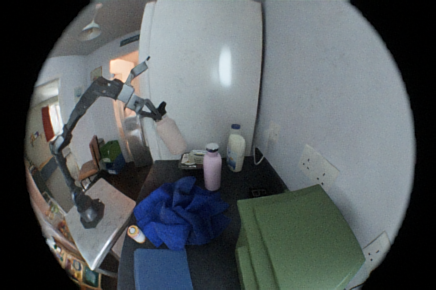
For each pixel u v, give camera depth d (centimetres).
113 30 56.0
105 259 44.8
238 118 60.3
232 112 58.3
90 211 28.1
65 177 17.6
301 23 17.3
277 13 24.3
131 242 22.9
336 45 11.0
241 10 29.9
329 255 6.6
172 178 51.5
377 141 8.1
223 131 62.9
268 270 7.9
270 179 51.2
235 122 61.2
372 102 7.8
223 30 36.3
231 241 28.7
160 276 16.1
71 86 62.2
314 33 15.4
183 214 29.7
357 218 10.5
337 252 6.2
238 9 29.5
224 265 22.1
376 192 7.2
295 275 6.2
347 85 13.4
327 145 23.0
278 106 44.6
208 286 16.3
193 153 54.1
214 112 57.0
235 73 48.4
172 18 28.8
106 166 156.2
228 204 39.8
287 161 41.4
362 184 11.6
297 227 12.0
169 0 21.1
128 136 156.3
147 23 26.9
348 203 14.5
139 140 169.2
